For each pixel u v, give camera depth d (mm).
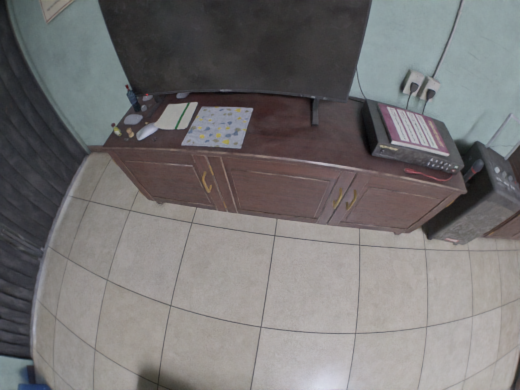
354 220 1000
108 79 873
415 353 785
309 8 443
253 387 770
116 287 997
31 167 883
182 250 1129
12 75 432
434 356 746
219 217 1229
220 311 971
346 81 647
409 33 521
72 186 1368
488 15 234
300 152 685
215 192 953
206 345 879
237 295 1014
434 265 1037
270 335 912
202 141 716
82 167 1471
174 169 836
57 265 1016
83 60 719
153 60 637
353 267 1073
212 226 1202
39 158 955
